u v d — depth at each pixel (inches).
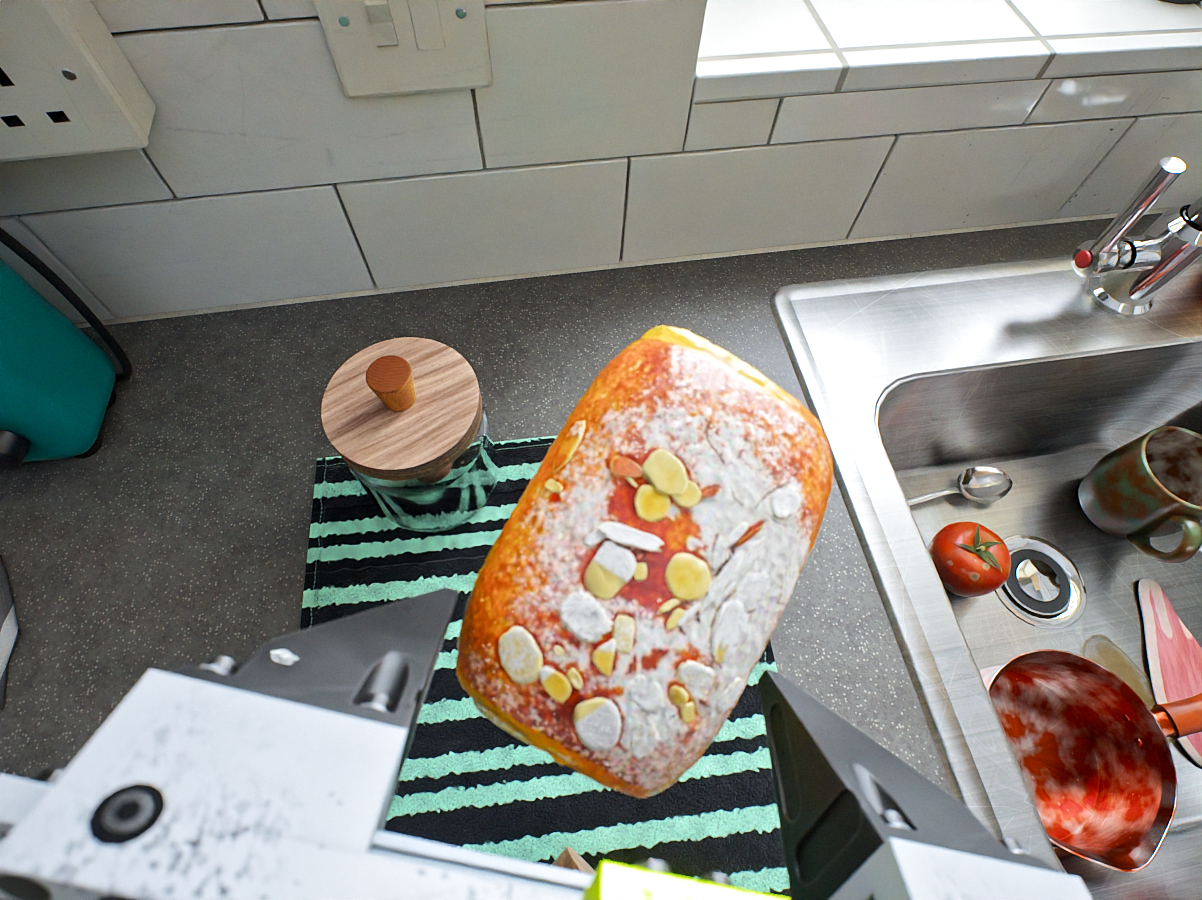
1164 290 20.65
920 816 4.97
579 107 15.38
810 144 17.51
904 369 18.81
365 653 4.89
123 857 2.98
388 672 4.85
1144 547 22.07
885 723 14.22
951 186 19.79
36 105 11.84
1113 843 16.96
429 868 3.36
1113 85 17.33
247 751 3.63
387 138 15.25
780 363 18.91
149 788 3.26
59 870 2.86
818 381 18.46
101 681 14.19
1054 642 21.58
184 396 17.83
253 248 17.47
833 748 5.66
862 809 4.83
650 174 17.52
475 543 15.84
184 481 16.59
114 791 3.20
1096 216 22.29
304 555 15.73
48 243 16.18
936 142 18.13
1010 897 4.34
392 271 19.09
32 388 14.20
